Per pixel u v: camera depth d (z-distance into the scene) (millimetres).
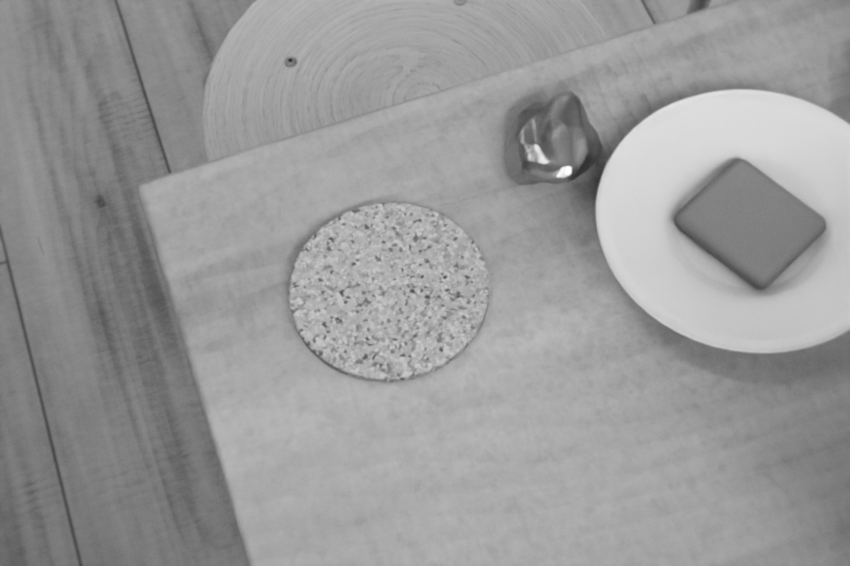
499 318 696
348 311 695
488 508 651
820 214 706
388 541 646
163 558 1418
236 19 1731
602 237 693
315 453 668
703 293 685
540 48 1131
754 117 725
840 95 749
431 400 678
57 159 1647
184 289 711
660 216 707
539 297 701
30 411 1499
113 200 1617
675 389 675
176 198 737
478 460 662
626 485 654
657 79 759
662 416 669
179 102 1677
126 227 1600
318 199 733
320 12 1157
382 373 679
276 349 694
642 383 677
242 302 707
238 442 672
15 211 1616
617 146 717
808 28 770
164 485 1454
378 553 644
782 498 648
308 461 666
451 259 706
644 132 721
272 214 730
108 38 1726
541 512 649
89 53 1717
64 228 1603
